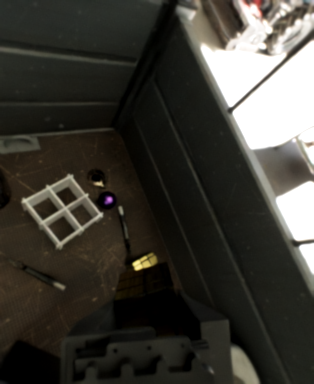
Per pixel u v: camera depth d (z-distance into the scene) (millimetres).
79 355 125
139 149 535
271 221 295
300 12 2262
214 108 323
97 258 466
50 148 496
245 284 366
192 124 368
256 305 358
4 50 300
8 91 361
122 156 580
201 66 325
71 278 431
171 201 484
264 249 315
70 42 324
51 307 400
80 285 434
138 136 523
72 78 386
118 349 124
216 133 332
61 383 130
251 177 302
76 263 444
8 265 390
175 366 124
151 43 381
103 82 424
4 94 363
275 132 2175
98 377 118
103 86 434
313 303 277
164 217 520
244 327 391
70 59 350
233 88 2067
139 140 524
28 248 413
